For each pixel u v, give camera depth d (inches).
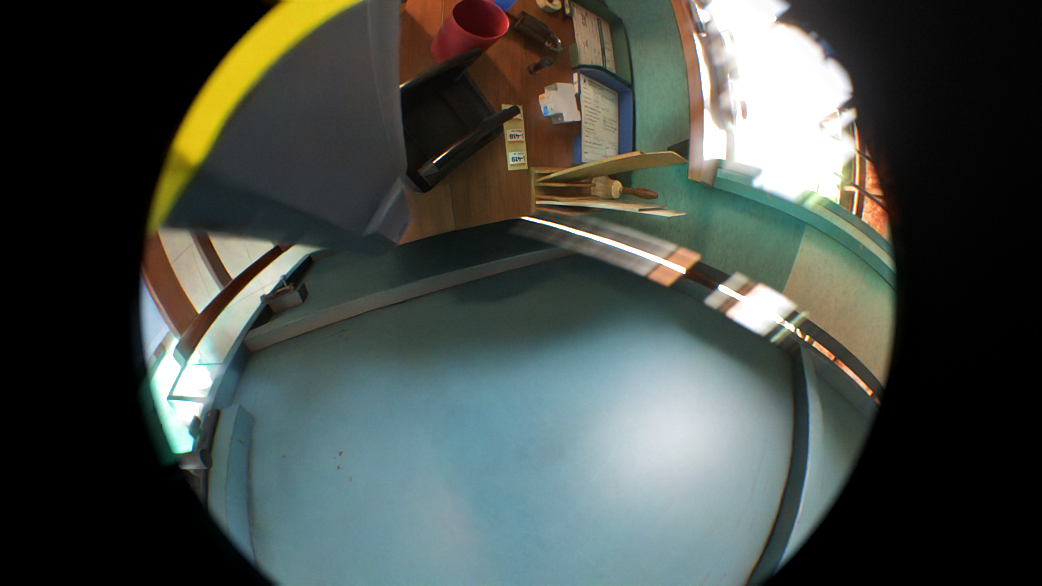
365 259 25.00
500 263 19.44
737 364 8.80
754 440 4.59
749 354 9.24
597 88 12.76
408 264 22.49
